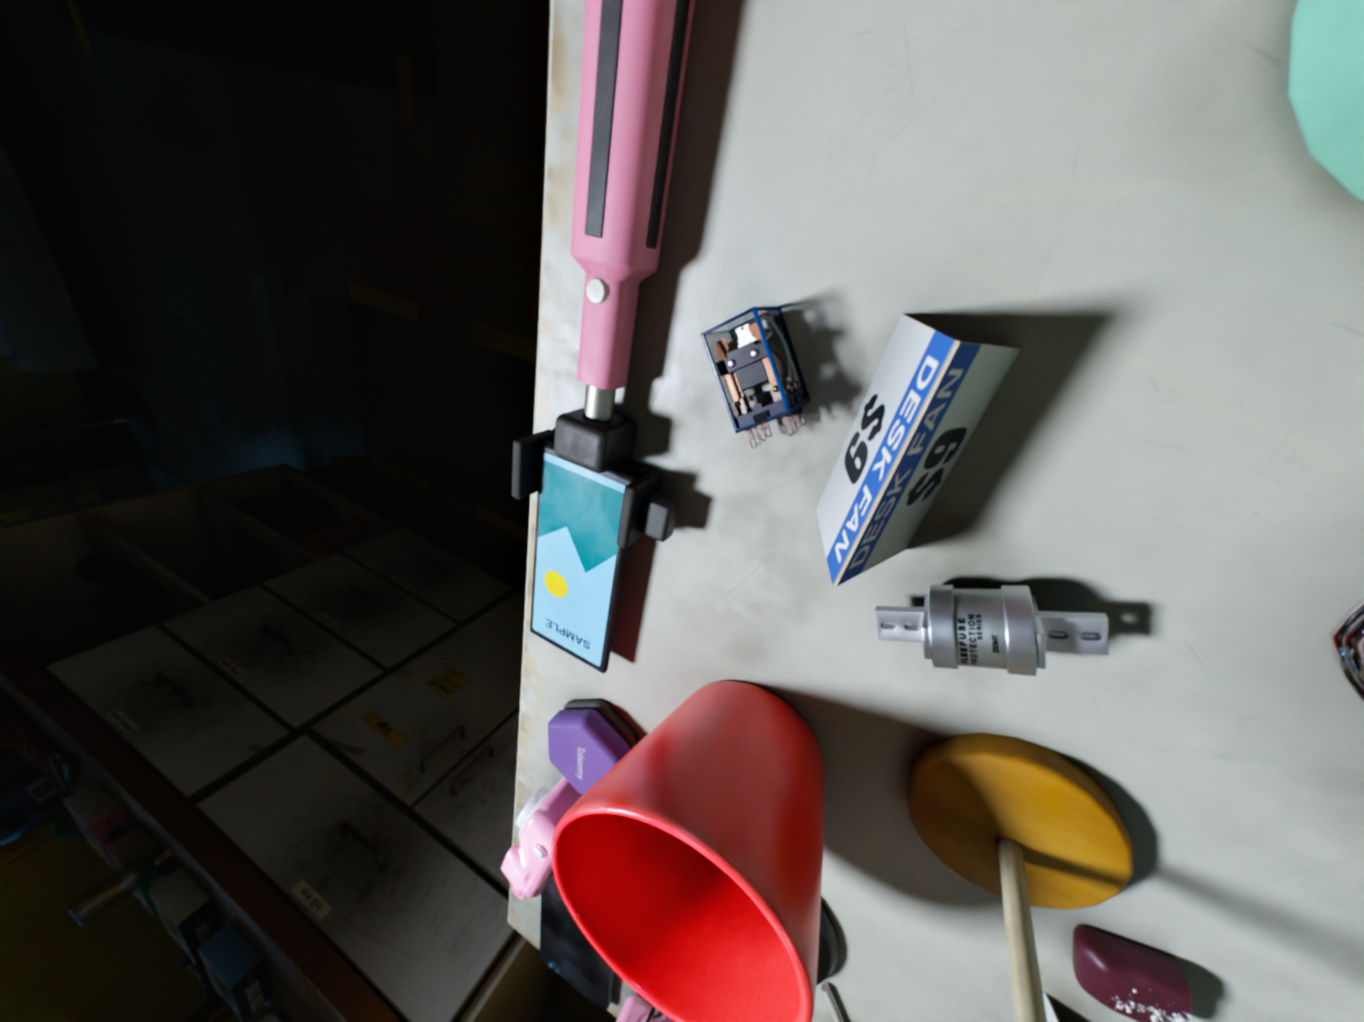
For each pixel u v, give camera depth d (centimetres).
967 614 16.9
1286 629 15.2
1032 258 14.9
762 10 15.9
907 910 25.5
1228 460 14.5
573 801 32.3
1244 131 12.6
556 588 27.2
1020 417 16.3
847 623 21.6
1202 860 18.4
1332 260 12.6
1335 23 11.0
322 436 192.4
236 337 195.9
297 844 86.3
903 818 23.7
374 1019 70.3
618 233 17.5
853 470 17.1
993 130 14.4
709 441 21.7
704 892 23.9
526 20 104.5
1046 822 18.9
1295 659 15.4
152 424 256.3
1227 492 14.7
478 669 124.1
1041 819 18.9
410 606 138.6
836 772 24.6
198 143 165.9
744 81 16.7
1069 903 19.9
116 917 147.1
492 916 82.1
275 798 91.8
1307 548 14.4
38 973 137.1
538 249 121.1
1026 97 13.9
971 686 20.0
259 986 84.9
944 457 16.4
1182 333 14.0
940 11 14.2
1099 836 18.4
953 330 16.3
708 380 20.8
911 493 16.1
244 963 81.8
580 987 44.3
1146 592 16.4
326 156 142.6
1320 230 12.6
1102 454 15.7
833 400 18.8
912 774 21.8
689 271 19.7
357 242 148.5
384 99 127.1
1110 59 13.1
